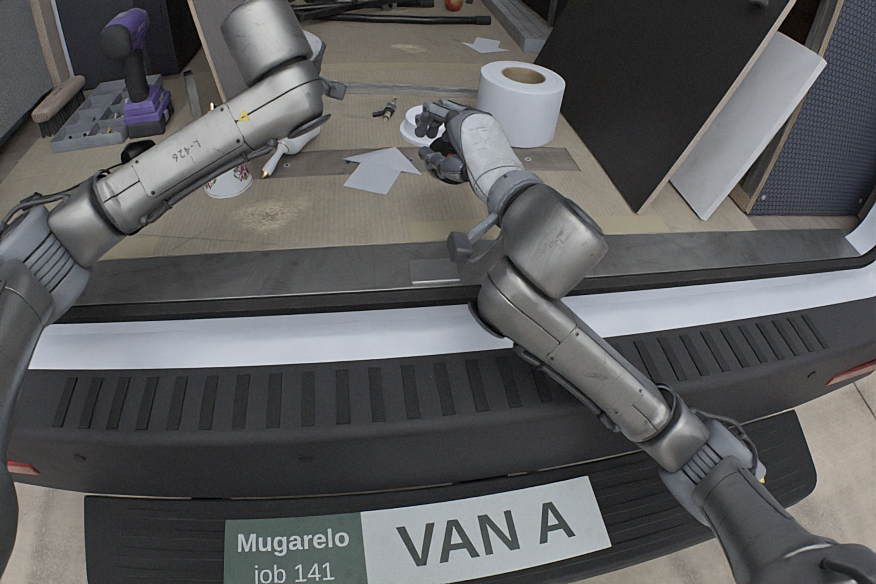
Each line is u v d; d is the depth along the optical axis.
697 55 0.627
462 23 1.368
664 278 0.609
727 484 0.377
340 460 0.540
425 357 0.585
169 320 0.515
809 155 0.667
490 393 0.553
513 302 0.433
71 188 0.655
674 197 0.759
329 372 0.557
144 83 0.733
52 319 0.386
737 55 0.558
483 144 0.495
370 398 0.534
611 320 0.637
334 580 0.523
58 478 0.518
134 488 0.549
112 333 0.541
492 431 0.542
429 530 0.582
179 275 0.549
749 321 0.664
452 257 0.433
